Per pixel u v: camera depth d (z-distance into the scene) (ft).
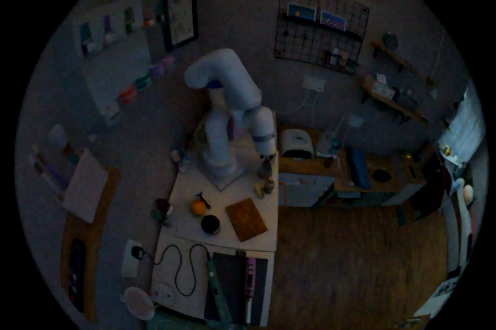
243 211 2.048
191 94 2.599
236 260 1.686
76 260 0.285
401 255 3.262
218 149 1.954
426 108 2.141
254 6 1.643
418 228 3.748
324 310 2.702
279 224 4.396
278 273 3.542
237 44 2.308
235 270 1.608
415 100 2.178
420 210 4.270
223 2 1.572
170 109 1.994
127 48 0.810
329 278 3.337
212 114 1.719
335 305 2.746
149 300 0.727
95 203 0.534
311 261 3.708
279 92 3.114
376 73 1.989
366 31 1.511
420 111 1.990
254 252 1.767
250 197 2.170
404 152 3.491
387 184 3.457
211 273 1.443
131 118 1.224
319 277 3.393
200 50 2.400
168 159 2.152
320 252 3.854
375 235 3.978
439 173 2.789
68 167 0.405
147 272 1.413
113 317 0.461
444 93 1.329
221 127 1.715
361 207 4.659
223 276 1.552
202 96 3.167
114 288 0.726
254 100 1.353
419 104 2.192
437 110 1.922
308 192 3.680
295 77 2.768
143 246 1.456
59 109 0.338
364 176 3.478
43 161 0.187
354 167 3.498
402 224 3.996
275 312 2.819
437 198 2.677
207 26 1.978
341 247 3.887
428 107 2.074
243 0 1.545
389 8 0.766
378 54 1.797
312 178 3.159
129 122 1.205
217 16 1.815
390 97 2.094
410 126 2.880
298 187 3.479
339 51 2.084
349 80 2.533
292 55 2.387
